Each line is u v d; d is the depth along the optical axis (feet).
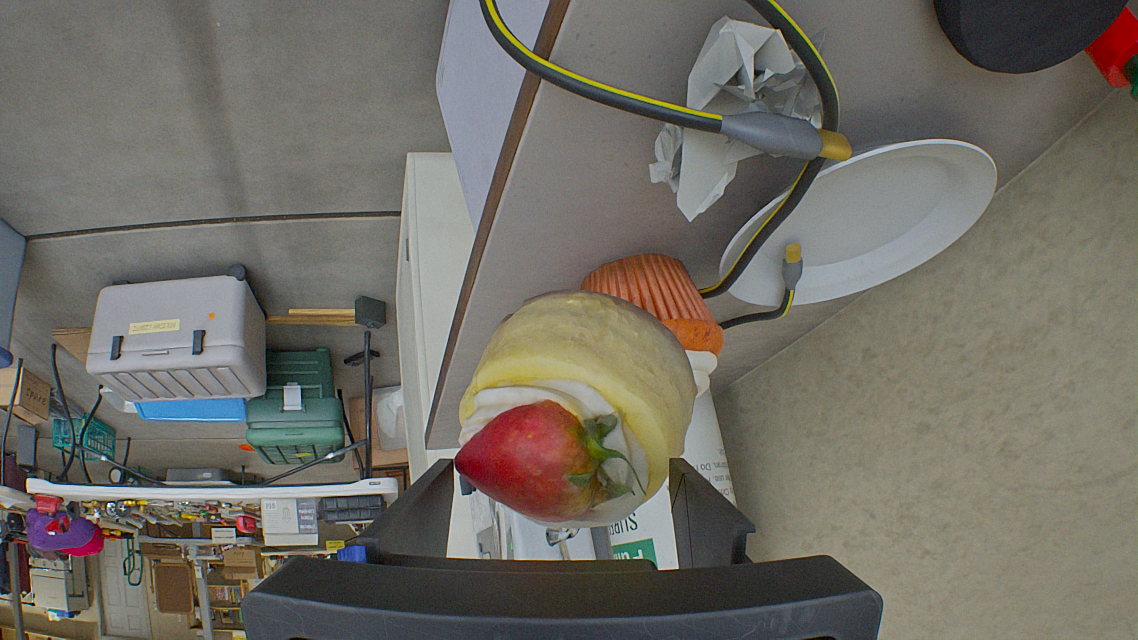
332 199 5.432
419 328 4.394
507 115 2.857
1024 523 0.824
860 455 1.295
